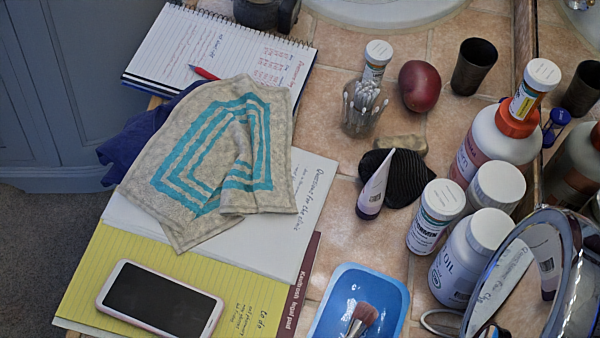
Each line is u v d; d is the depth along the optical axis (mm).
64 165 1805
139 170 964
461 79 1120
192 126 982
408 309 939
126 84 1083
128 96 1680
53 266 1770
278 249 955
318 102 1112
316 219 990
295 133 1074
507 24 1254
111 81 1600
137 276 901
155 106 1070
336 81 1139
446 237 1004
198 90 1014
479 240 818
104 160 982
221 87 1042
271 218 980
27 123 1644
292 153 1052
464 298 908
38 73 1498
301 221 984
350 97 1124
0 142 1710
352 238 986
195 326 874
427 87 1072
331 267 958
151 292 891
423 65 1084
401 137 1046
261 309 907
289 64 1122
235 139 998
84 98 1605
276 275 934
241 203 967
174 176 957
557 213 629
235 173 970
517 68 1175
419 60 1095
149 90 1081
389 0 1426
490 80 1177
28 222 1827
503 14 1270
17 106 1588
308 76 1135
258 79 1098
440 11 1231
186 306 887
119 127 1749
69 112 1621
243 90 1038
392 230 1000
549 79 833
